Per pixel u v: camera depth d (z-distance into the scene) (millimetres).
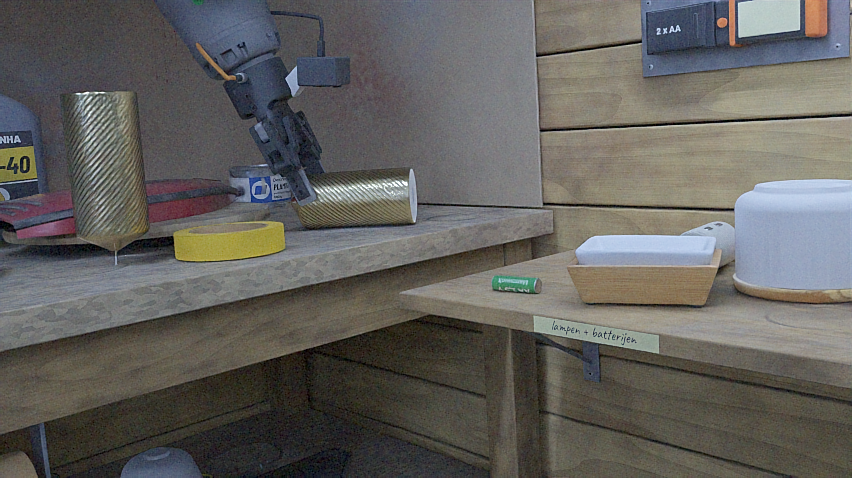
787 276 676
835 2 766
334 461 1162
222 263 755
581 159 1003
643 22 913
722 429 914
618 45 964
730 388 901
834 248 659
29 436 1231
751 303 683
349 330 852
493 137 1090
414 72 1184
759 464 888
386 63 1225
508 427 1050
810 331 588
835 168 789
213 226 845
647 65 916
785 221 671
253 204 1047
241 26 902
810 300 669
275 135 900
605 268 690
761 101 834
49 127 1220
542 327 692
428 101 1171
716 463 925
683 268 667
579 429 1063
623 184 964
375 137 1267
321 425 1390
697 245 739
